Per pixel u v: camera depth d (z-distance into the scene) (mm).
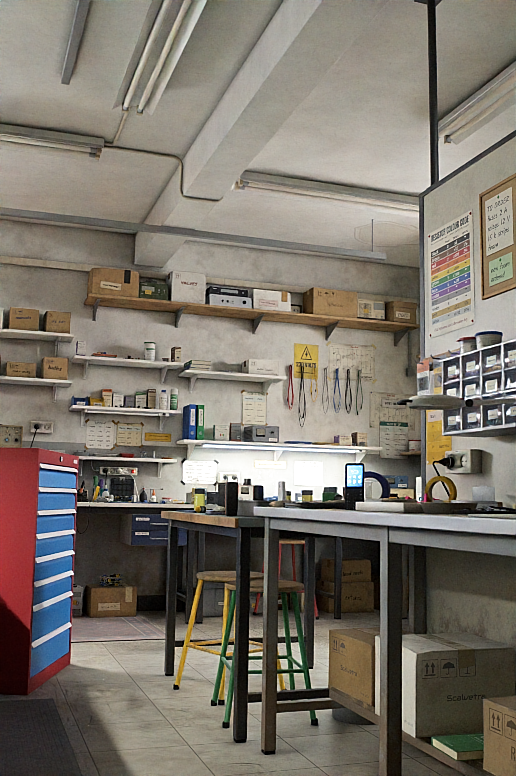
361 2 2895
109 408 5894
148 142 4668
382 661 1953
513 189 2600
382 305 6730
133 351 6222
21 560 3462
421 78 3892
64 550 3950
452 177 2971
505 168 2662
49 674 3703
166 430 6232
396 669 1937
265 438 6242
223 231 6223
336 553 5837
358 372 6780
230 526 2901
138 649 4493
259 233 6254
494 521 1516
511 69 3732
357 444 6557
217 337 6447
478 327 2760
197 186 4676
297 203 5601
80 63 3810
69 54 3651
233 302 6251
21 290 6009
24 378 5710
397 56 3701
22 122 4431
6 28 3520
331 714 3201
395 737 1916
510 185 2617
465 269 2852
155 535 5432
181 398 6298
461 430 2527
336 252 5743
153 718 3093
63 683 3633
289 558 6423
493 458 2635
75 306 6122
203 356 6393
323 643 4795
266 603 2740
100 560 5963
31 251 6065
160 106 4229
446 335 2950
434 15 3216
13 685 3395
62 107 4253
